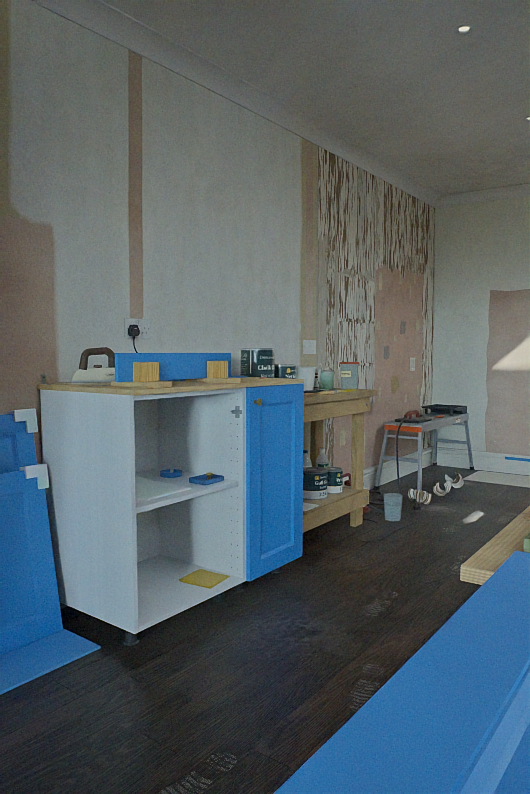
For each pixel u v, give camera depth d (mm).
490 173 4539
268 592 2557
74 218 2338
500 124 3541
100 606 2097
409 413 4463
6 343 2137
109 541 2042
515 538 770
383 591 2563
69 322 2346
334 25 2467
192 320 2902
